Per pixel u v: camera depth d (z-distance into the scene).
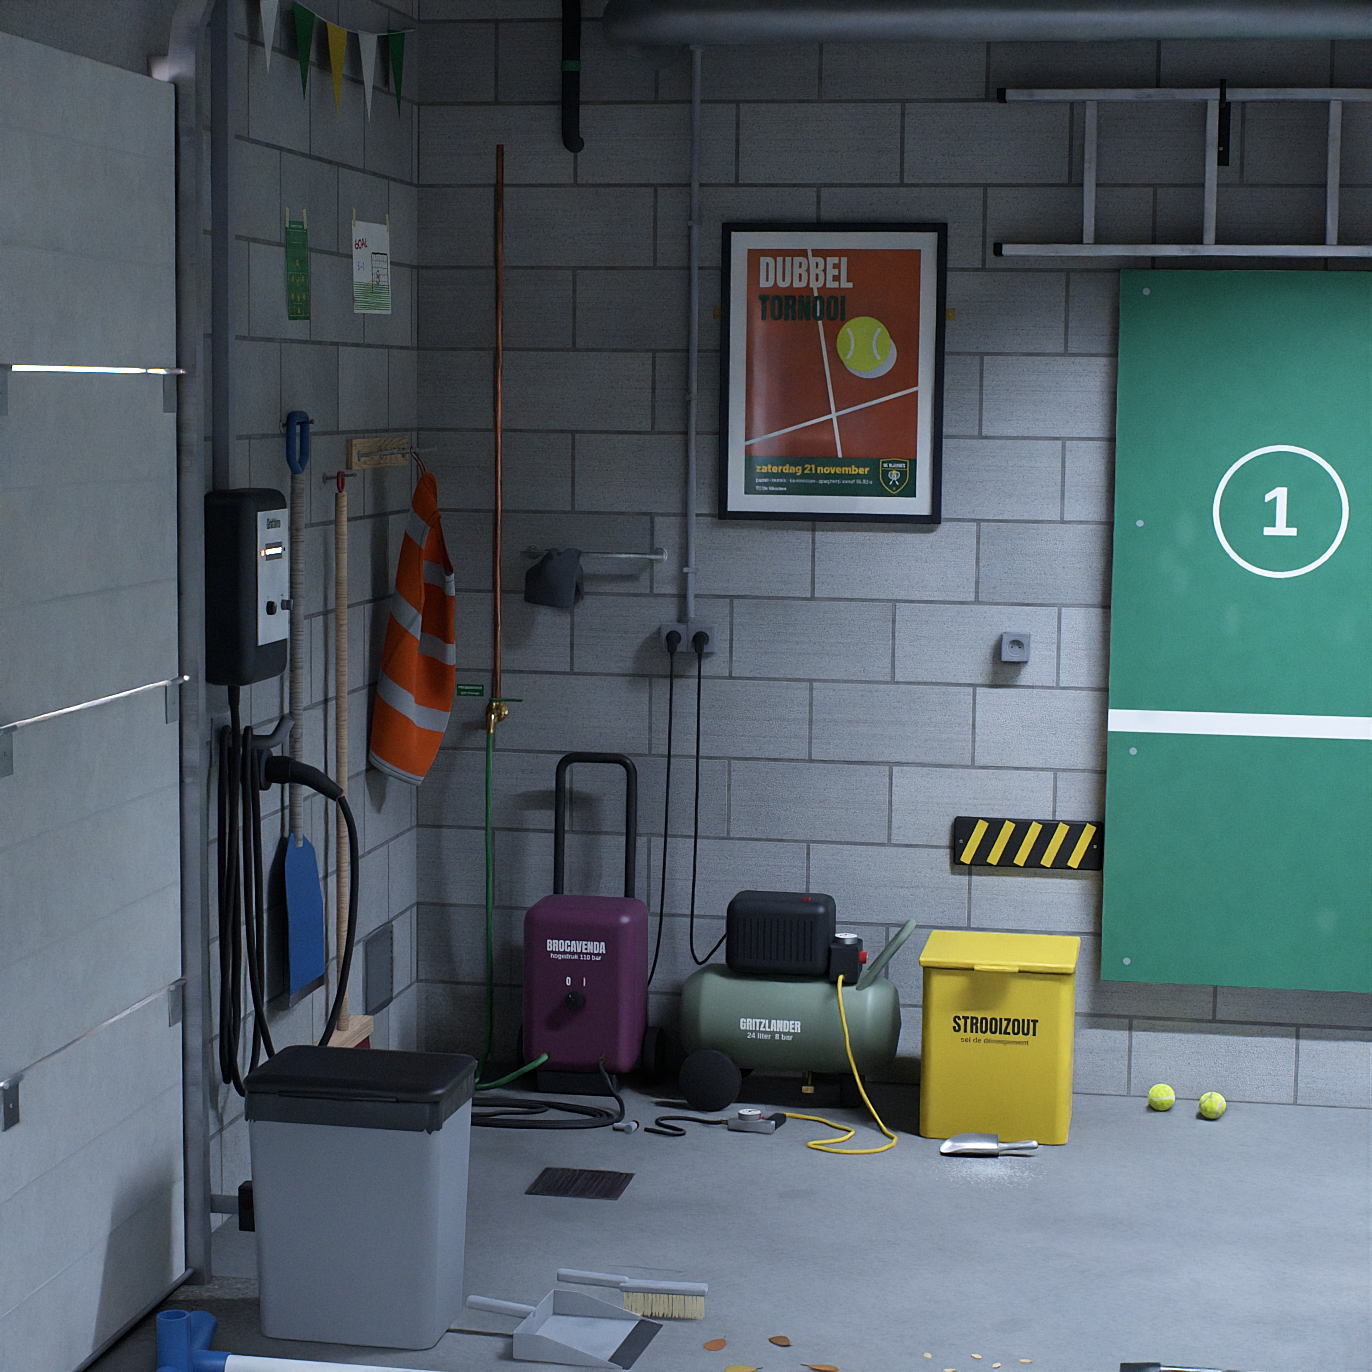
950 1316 5.030
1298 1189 5.859
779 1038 6.433
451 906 6.880
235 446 5.358
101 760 4.661
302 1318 4.845
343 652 6.067
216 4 5.232
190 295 4.947
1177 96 6.275
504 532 6.753
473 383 6.727
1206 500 6.379
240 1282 5.172
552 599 6.663
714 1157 6.064
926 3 5.915
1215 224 6.309
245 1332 4.897
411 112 6.627
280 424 5.723
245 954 5.616
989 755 6.597
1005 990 6.165
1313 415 6.315
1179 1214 5.673
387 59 6.412
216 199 5.274
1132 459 6.399
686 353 6.624
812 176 6.525
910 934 6.425
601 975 6.528
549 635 6.760
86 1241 4.655
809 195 6.531
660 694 6.726
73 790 4.545
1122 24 5.855
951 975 6.184
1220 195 6.360
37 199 4.323
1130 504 6.411
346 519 6.044
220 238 5.280
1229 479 6.364
